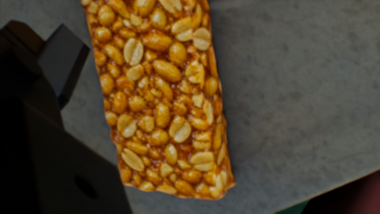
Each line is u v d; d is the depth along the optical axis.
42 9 0.277
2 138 0.062
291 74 0.237
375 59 0.219
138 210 0.305
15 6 0.284
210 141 0.248
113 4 0.239
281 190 0.262
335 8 0.218
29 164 0.055
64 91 0.097
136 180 0.273
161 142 0.257
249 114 0.253
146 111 0.253
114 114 0.262
